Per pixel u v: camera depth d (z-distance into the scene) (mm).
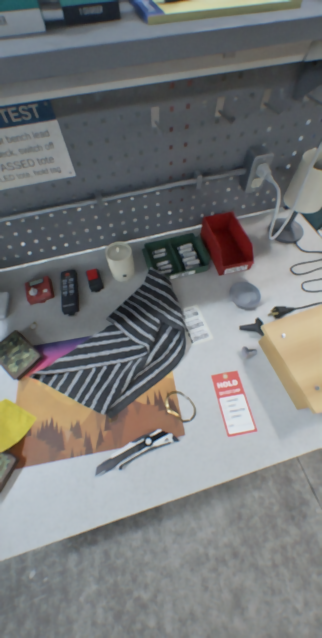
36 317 687
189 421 540
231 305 688
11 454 502
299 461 1249
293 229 807
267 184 754
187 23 281
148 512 1163
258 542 1100
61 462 510
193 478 490
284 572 1050
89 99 460
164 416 547
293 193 674
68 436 533
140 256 789
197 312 678
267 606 1002
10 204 588
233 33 278
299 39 299
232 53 318
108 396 553
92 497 479
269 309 678
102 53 262
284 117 591
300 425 532
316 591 1019
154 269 711
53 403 568
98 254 799
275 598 1013
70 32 277
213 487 1205
